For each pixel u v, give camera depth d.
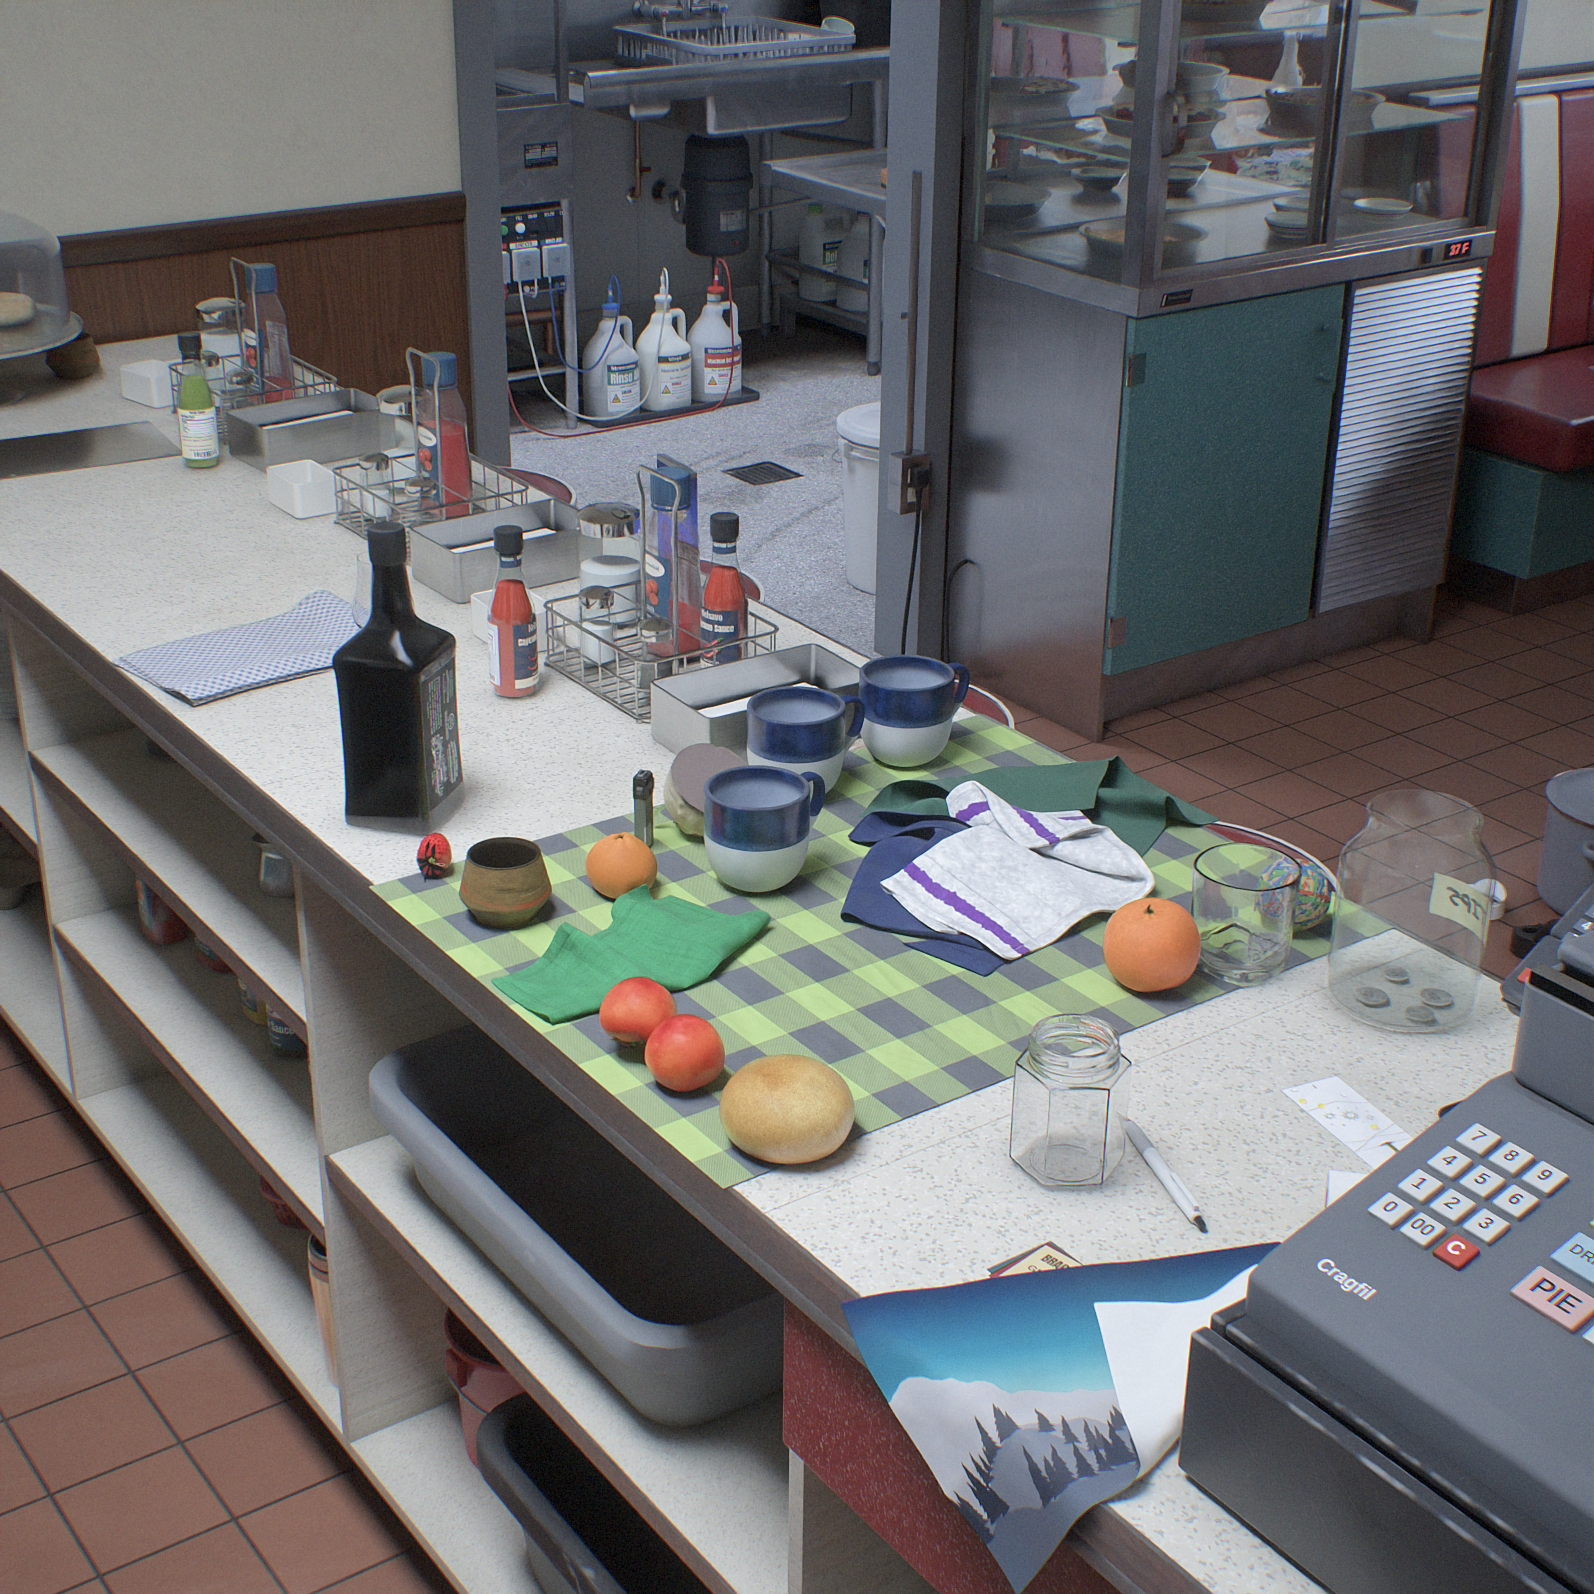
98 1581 2.508
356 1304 2.442
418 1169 2.265
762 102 6.453
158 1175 2.951
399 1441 2.508
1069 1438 1.364
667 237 7.177
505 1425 2.268
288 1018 2.339
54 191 3.508
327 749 2.244
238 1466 2.672
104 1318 2.912
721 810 1.936
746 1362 1.974
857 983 1.846
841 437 5.189
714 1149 1.633
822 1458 1.599
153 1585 2.504
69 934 2.970
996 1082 1.719
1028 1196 1.589
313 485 2.853
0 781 3.144
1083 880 1.992
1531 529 5.072
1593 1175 1.294
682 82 6.206
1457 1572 1.167
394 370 3.937
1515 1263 1.256
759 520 5.743
